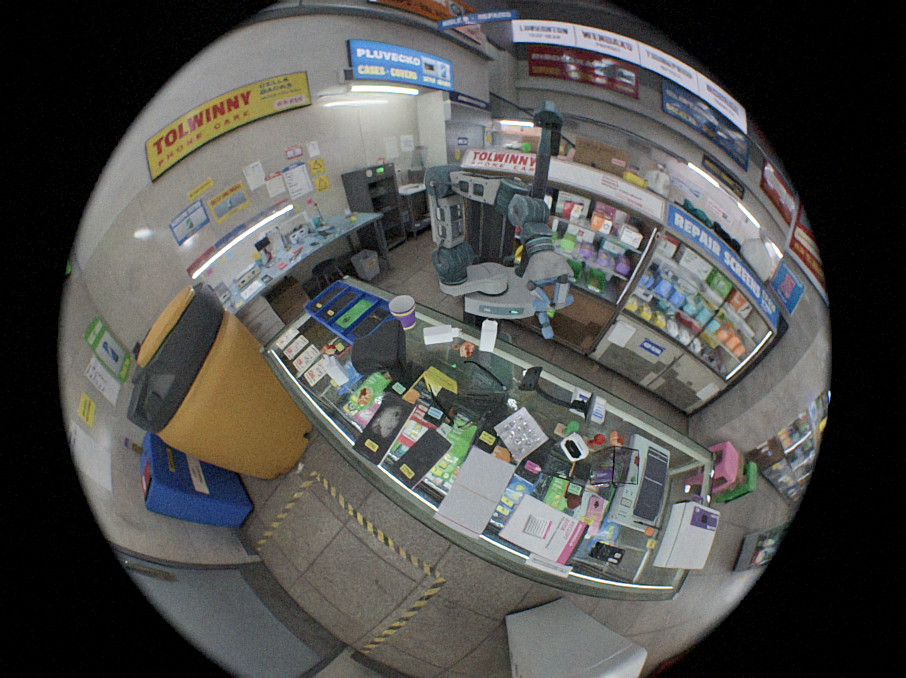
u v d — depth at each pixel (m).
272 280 1.341
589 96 2.118
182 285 0.971
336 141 1.591
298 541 0.860
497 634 0.477
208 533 0.458
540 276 0.355
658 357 1.083
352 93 1.172
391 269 2.574
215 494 0.655
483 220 0.775
